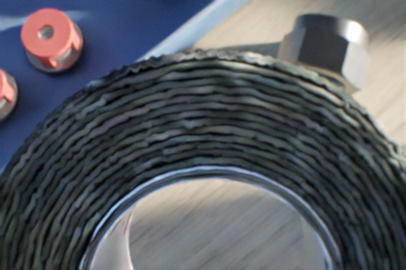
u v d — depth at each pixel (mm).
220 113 119
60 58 371
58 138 120
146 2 379
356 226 119
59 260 122
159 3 378
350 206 118
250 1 377
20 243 121
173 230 363
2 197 121
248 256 357
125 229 162
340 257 119
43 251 122
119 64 375
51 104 376
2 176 122
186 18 376
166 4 378
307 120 118
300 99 118
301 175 119
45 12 365
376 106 363
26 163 126
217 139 119
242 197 362
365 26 369
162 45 355
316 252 143
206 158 119
